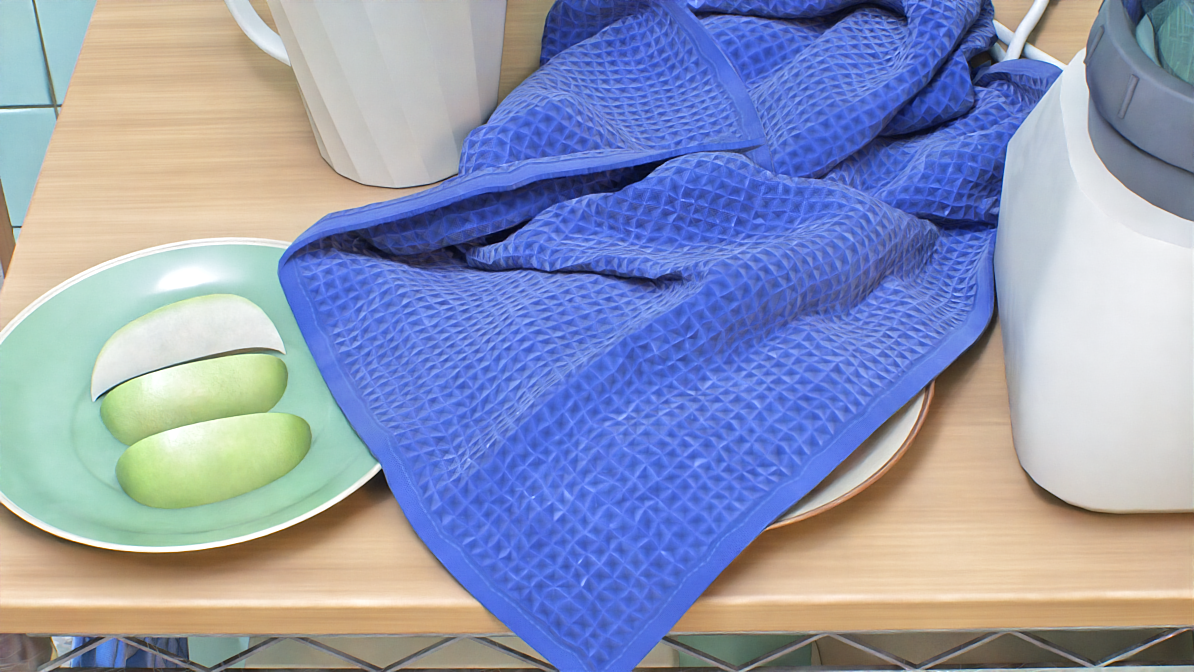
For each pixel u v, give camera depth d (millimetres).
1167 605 950
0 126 1427
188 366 1022
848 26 1160
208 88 1218
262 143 1183
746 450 966
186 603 971
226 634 986
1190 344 918
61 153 1186
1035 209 975
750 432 970
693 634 977
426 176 1147
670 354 985
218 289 1088
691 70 1173
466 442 992
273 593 971
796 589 959
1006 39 1204
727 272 989
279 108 1202
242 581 976
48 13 1380
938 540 974
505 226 1075
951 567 963
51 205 1157
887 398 991
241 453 996
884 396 991
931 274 1081
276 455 1003
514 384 1001
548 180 1077
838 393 984
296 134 1187
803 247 1010
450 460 989
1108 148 937
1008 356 1009
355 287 1067
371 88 1107
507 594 961
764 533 982
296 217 1141
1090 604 951
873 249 1032
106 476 1014
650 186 1045
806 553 973
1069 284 935
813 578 963
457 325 1039
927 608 956
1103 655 1558
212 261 1093
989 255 1070
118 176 1170
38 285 1115
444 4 1082
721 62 1165
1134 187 930
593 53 1190
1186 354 919
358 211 1070
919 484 997
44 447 1023
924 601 954
